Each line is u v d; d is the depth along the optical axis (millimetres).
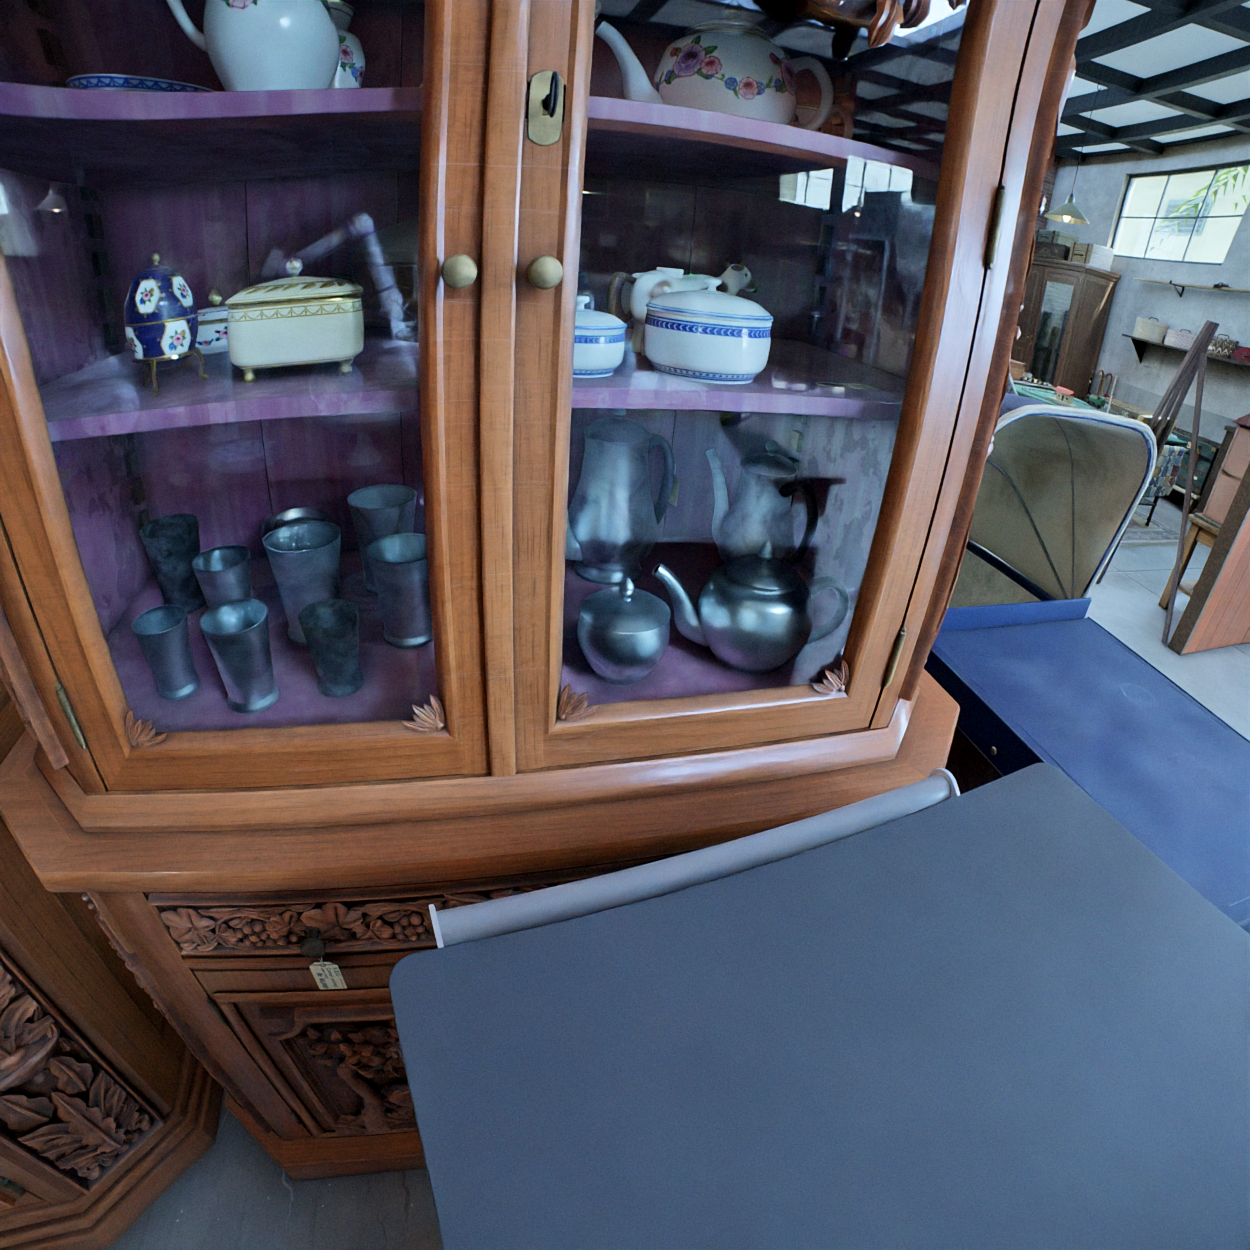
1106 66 3874
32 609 427
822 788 656
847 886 378
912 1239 209
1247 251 4673
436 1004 299
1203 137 4848
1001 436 1221
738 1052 286
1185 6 2964
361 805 573
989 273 465
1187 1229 211
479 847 567
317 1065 756
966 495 577
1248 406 4838
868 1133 247
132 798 526
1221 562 2503
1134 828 661
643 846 590
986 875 383
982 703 883
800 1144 245
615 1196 224
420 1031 285
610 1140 246
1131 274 5784
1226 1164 230
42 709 475
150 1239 824
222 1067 751
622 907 361
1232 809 686
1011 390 4448
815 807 632
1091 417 868
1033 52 380
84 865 481
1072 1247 206
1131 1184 223
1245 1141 237
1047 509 1213
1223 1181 225
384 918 611
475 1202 218
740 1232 212
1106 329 6239
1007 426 1179
